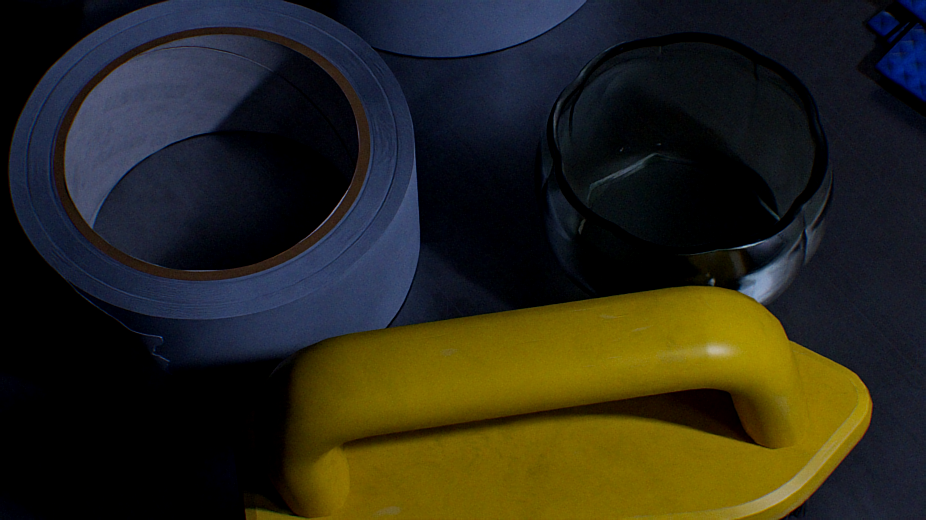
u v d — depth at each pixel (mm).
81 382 644
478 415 550
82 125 647
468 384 546
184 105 678
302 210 676
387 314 648
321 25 656
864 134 688
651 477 584
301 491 567
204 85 673
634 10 716
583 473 585
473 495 582
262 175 683
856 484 622
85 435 635
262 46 657
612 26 712
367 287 626
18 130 638
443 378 546
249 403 640
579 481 584
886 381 640
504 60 706
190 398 636
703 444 589
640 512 578
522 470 586
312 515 578
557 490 582
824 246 666
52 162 631
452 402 546
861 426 594
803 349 605
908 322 651
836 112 692
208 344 612
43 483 627
